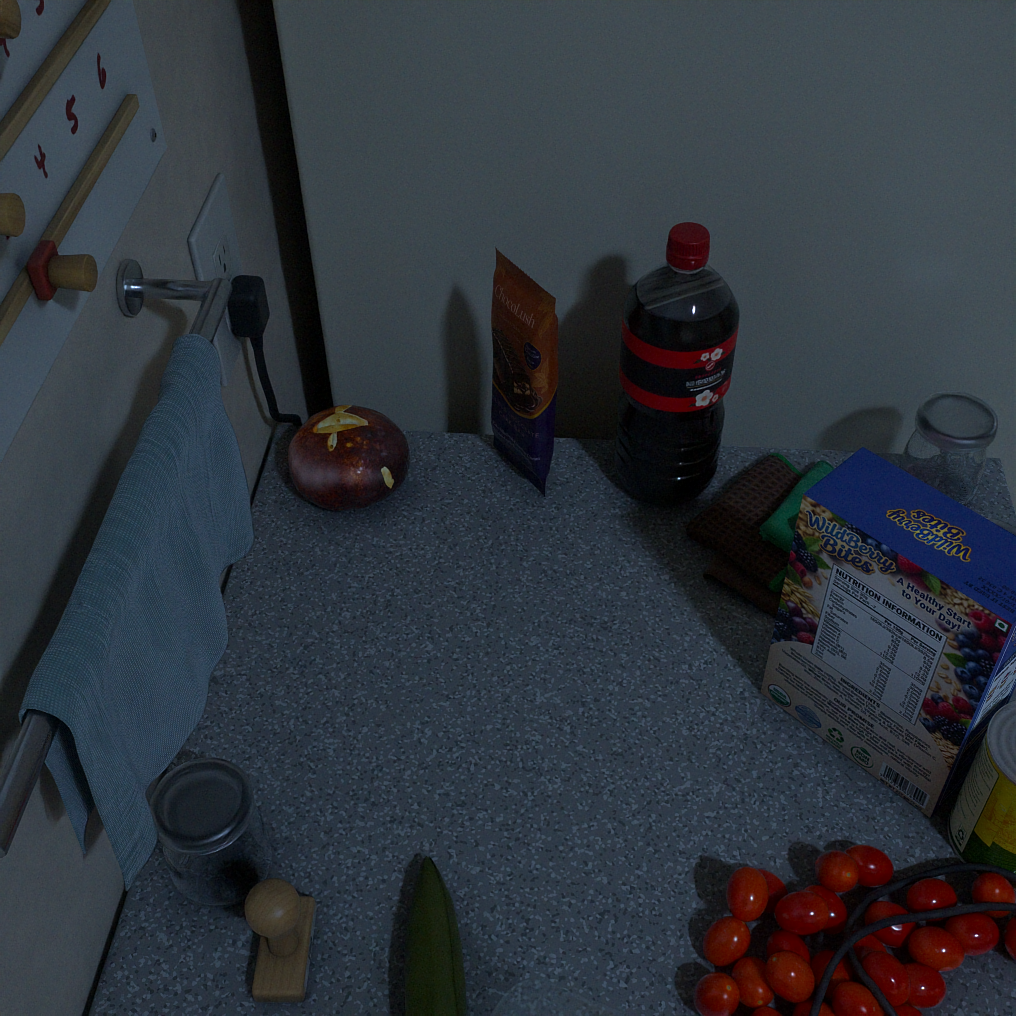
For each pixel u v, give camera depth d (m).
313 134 0.962
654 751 0.869
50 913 0.708
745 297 1.035
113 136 0.691
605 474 1.060
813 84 0.901
